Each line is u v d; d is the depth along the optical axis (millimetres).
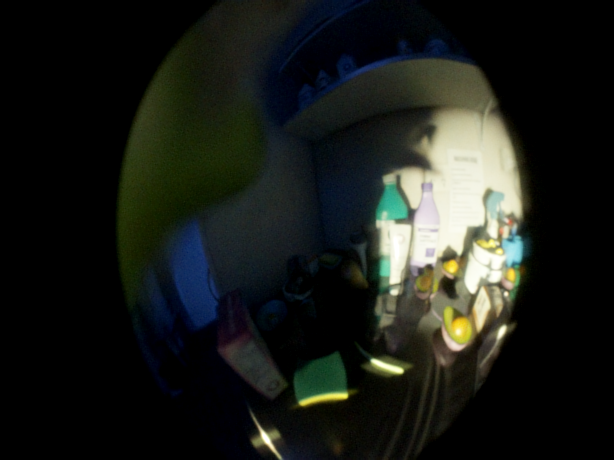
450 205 219
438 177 221
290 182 447
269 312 269
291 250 454
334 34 160
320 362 136
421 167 277
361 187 457
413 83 129
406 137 284
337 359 136
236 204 271
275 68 303
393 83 160
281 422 54
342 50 203
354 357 149
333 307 278
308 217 542
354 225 519
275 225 391
